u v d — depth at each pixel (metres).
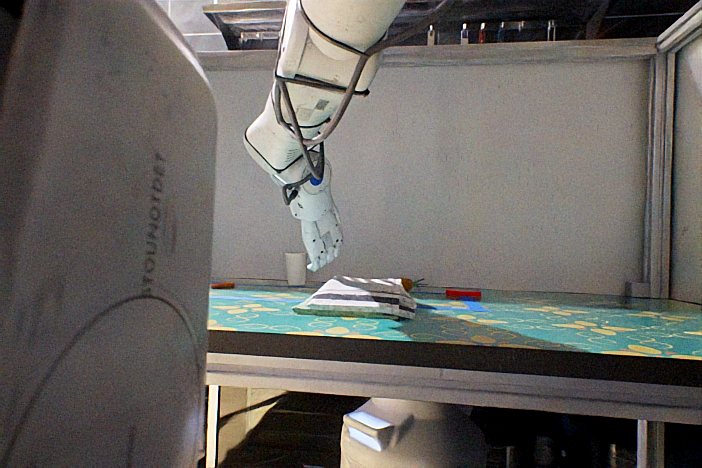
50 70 0.126
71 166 0.134
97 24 0.144
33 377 0.123
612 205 1.149
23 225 0.118
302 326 0.561
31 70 0.123
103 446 0.154
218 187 1.297
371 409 1.012
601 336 0.562
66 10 0.131
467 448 0.938
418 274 1.222
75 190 0.136
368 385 0.509
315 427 1.515
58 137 0.129
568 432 1.605
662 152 1.102
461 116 1.219
